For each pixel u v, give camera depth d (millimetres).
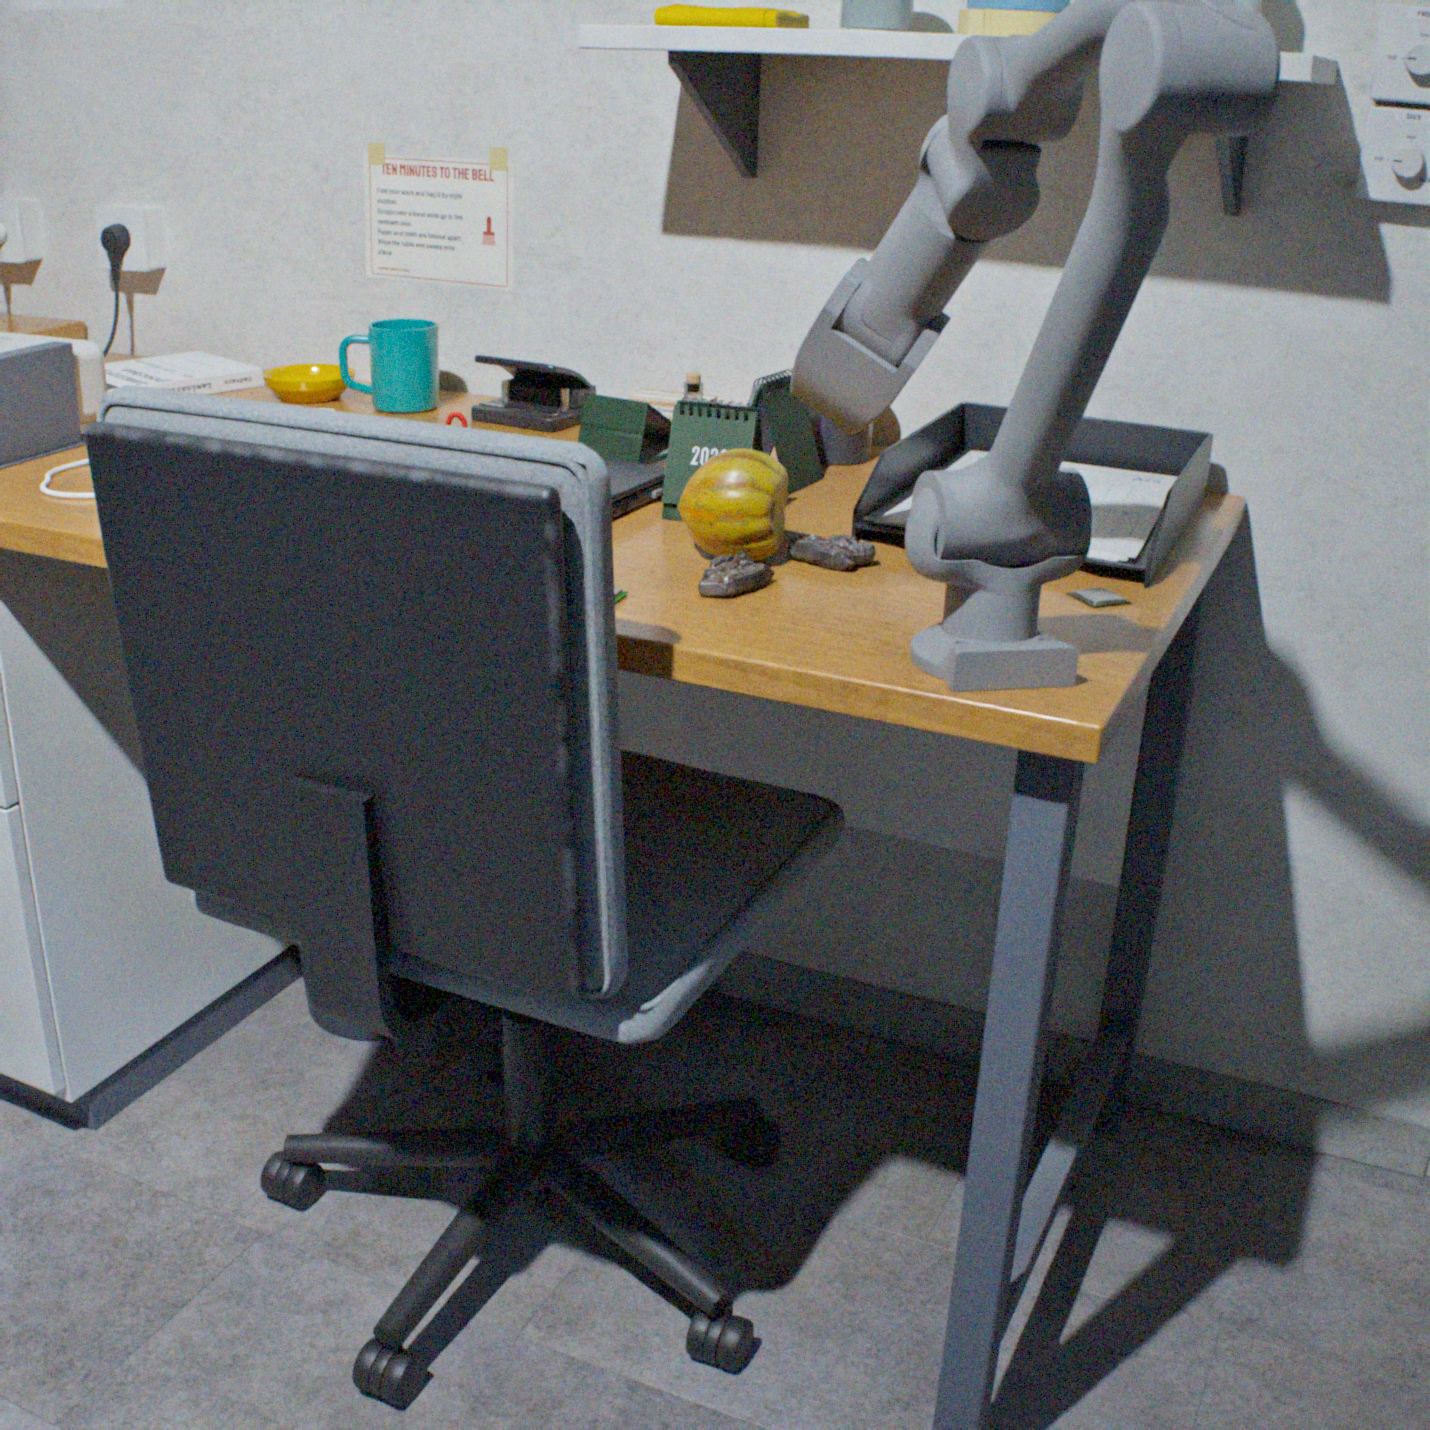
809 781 1835
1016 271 1621
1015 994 1160
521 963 1190
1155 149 823
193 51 1951
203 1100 1844
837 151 1656
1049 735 1048
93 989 1731
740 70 1614
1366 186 1425
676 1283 1490
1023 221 1081
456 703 1109
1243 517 1608
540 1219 1677
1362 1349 1514
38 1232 1619
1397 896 1670
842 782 1817
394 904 1223
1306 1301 1578
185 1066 1904
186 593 1179
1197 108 792
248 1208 1673
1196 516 1512
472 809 1145
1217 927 1771
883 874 1932
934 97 1594
